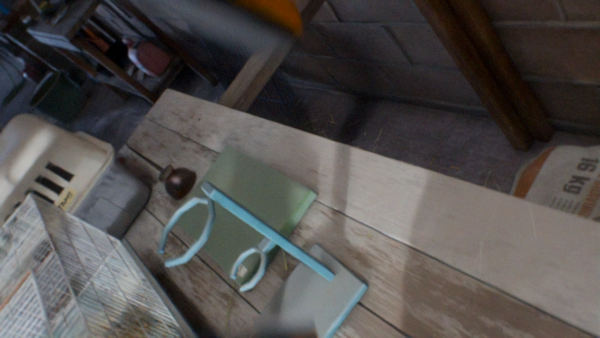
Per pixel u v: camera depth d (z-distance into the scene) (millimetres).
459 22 1315
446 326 593
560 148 1264
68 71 5411
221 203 592
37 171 1071
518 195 1266
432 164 1829
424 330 607
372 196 776
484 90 1438
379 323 650
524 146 1598
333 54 2079
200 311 887
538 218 593
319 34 2001
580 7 1104
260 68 1345
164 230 622
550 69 1346
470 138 1786
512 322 550
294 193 862
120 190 1174
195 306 903
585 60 1238
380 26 1659
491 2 1257
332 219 804
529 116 1513
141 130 1515
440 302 613
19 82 7849
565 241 560
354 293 684
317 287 730
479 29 1296
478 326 570
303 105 2577
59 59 5340
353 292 686
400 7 1508
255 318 793
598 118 1410
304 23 1386
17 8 5033
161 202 1194
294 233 843
